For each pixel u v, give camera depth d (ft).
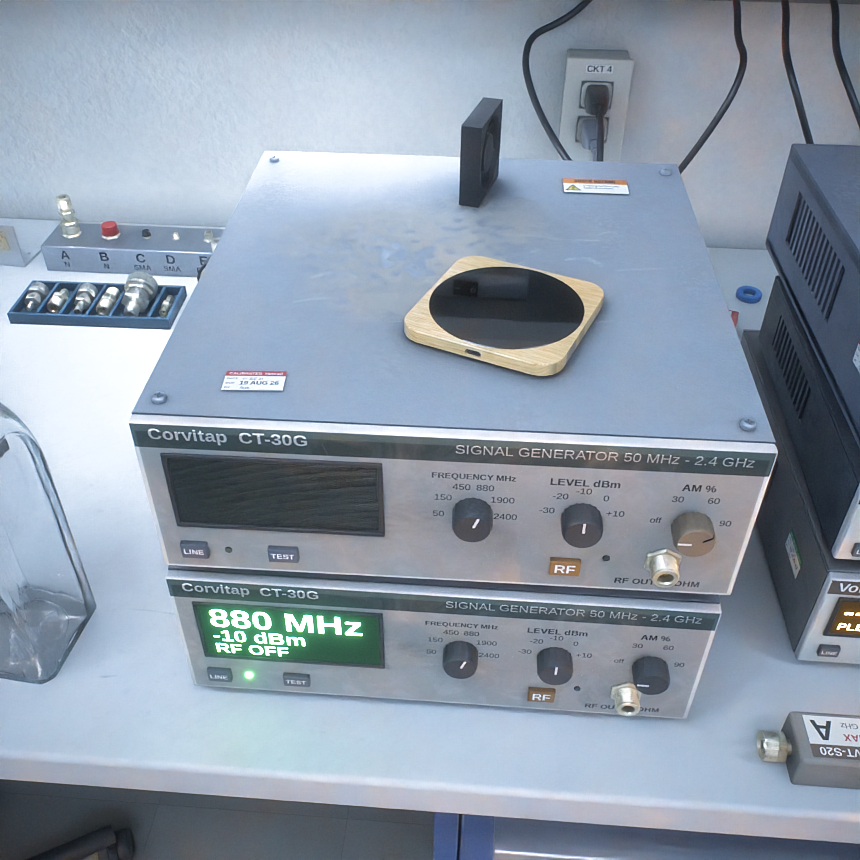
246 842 4.620
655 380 1.677
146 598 2.319
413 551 1.735
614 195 2.280
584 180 2.338
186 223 3.910
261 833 4.657
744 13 3.215
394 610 1.847
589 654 1.890
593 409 1.609
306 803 4.783
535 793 1.924
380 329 1.803
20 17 3.412
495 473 1.594
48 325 3.292
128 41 3.438
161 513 1.713
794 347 2.276
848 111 3.402
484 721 2.051
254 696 2.098
